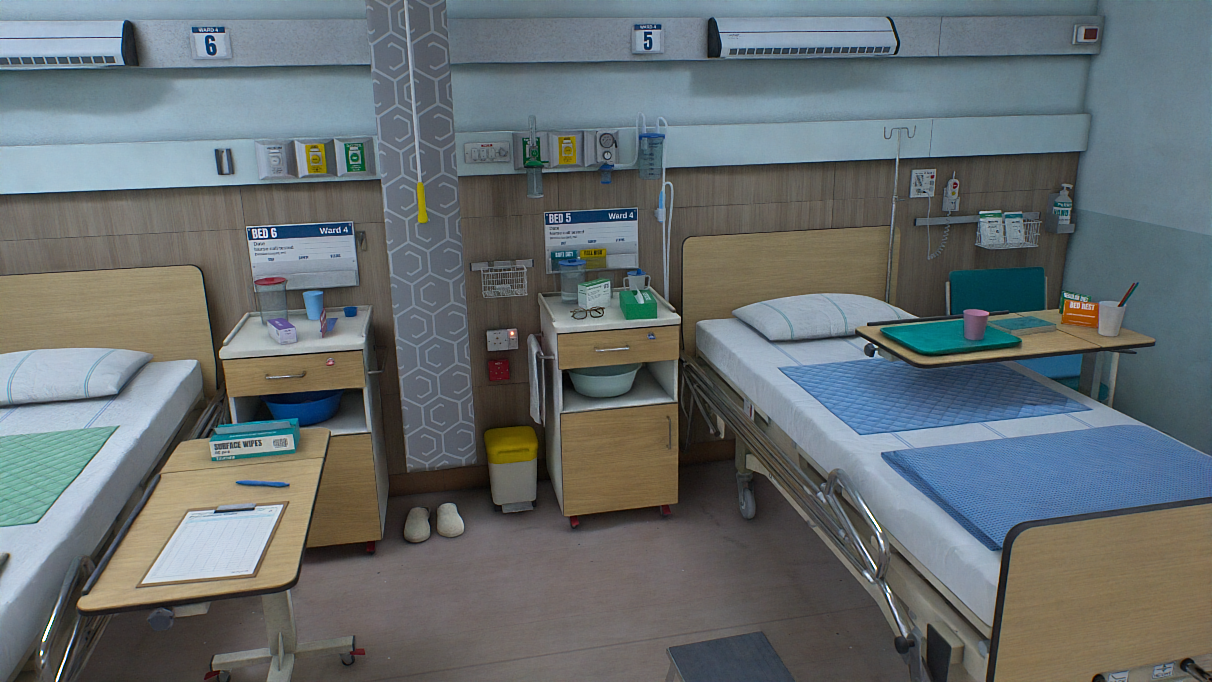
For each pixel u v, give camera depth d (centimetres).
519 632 280.8
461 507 362.4
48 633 176.2
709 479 383.3
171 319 324.7
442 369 313.7
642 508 359.0
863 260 378.1
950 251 396.9
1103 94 380.9
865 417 256.1
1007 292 389.5
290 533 191.7
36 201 313.1
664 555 323.9
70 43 288.8
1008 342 262.2
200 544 186.9
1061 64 384.4
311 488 212.4
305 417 314.7
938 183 386.1
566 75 341.3
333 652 261.8
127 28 294.8
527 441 349.6
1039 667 174.1
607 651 270.8
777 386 283.4
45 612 186.4
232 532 191.7
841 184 376.6
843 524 227.8
